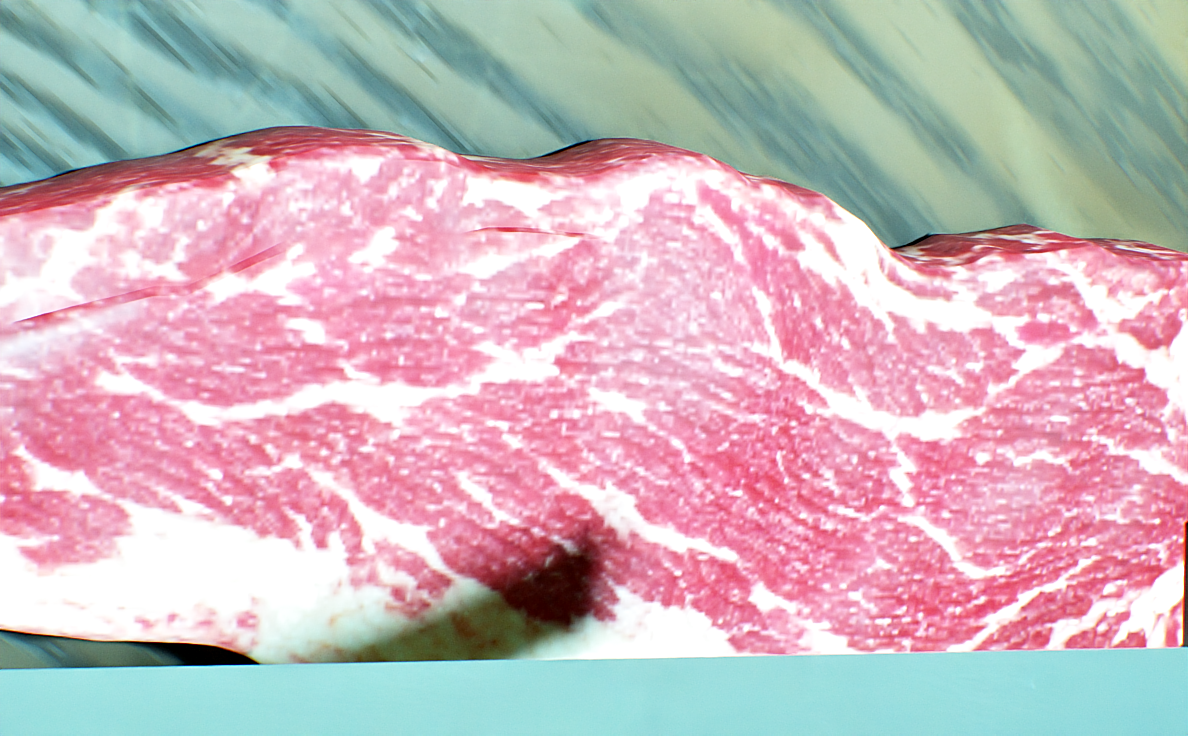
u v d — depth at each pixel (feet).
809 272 0.679
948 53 0.727
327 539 0.628
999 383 0.717
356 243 0.612
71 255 0.583
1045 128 0.748
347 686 0.181
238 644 0.622
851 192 0.720
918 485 0.711
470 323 0.630
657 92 0.684
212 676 0.183
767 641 0.698
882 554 0.710
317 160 0.606
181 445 0.603
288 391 0.610
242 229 0.598
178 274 0.593
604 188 0.646
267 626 0.625
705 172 0.658
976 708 0.174
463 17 0.653
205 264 0.596
